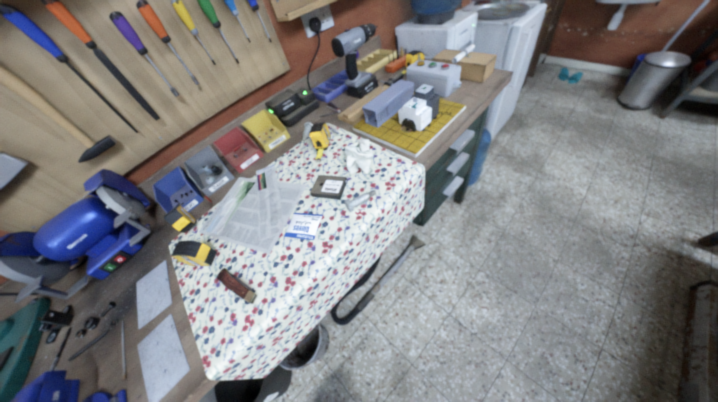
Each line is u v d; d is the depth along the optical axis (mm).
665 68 1302
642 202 1114
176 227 543
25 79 404
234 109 800
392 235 625
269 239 522
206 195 693
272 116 796
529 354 854
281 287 438
